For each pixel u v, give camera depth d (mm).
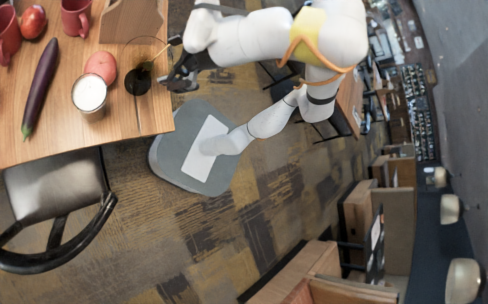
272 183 1762
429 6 4892
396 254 2797
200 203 1156
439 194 5517
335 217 2776
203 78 1267
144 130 371
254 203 1551
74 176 334
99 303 431
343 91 1505
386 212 2821
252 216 1512
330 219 2636
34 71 122
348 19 166
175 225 982
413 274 2792
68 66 200
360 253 2694
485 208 2278
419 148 9289
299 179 2121
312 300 1333
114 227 670
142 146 885
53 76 170
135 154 845
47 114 166
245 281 1321
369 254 1757
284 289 1268
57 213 258
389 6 8476
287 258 1708
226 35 207
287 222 1865
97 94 211
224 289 1148
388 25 8824
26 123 109
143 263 751
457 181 4775
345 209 2762
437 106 7702
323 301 1242
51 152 174
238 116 1519
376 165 4360
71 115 218
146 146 906
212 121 990
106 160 697
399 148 5380
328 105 411
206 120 959
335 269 1728
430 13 5173
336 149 3035
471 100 2777
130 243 723
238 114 1521
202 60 237
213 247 1168
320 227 2386
